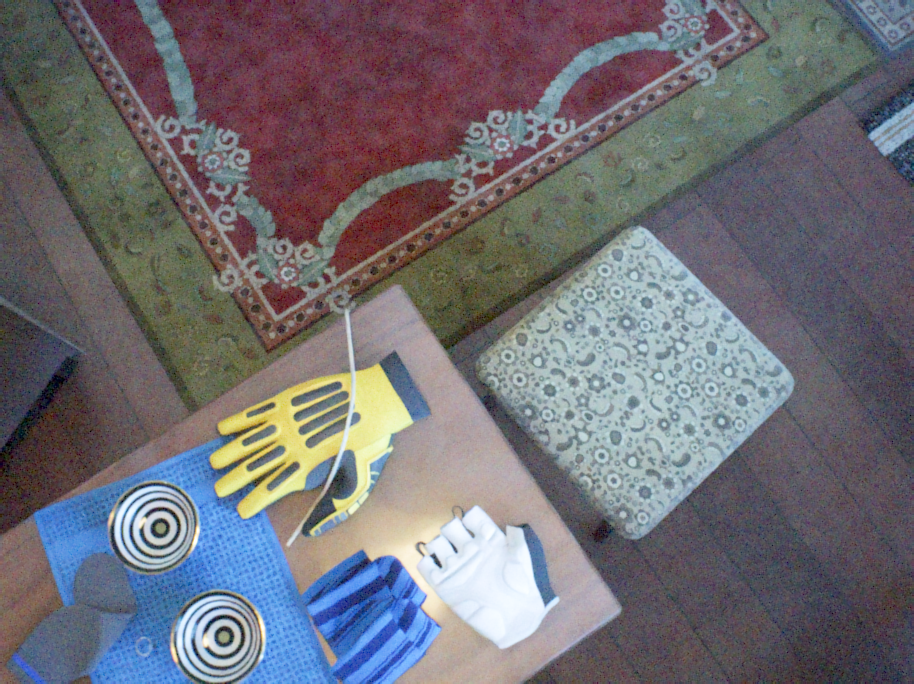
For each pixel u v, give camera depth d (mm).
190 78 1936
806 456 1719
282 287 1812
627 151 1880
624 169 1870
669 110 1903
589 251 1825
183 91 1928
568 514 1697
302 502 1037
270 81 1931
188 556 987
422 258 1825
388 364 1047
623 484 1321
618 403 1347
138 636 998
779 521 1689
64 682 984
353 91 1923
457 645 995
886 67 1932
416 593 992
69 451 1737
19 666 988
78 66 1948
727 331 1378
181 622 972
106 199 1866
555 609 1004
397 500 1037
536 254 1824
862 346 1773
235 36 1961
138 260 1831
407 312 1094
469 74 1930
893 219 1841
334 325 1091
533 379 1362
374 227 1843
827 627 1638
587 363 1364
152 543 1014
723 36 1948
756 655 1628
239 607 986
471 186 1863
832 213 1846
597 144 1885
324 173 1875
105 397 1764
